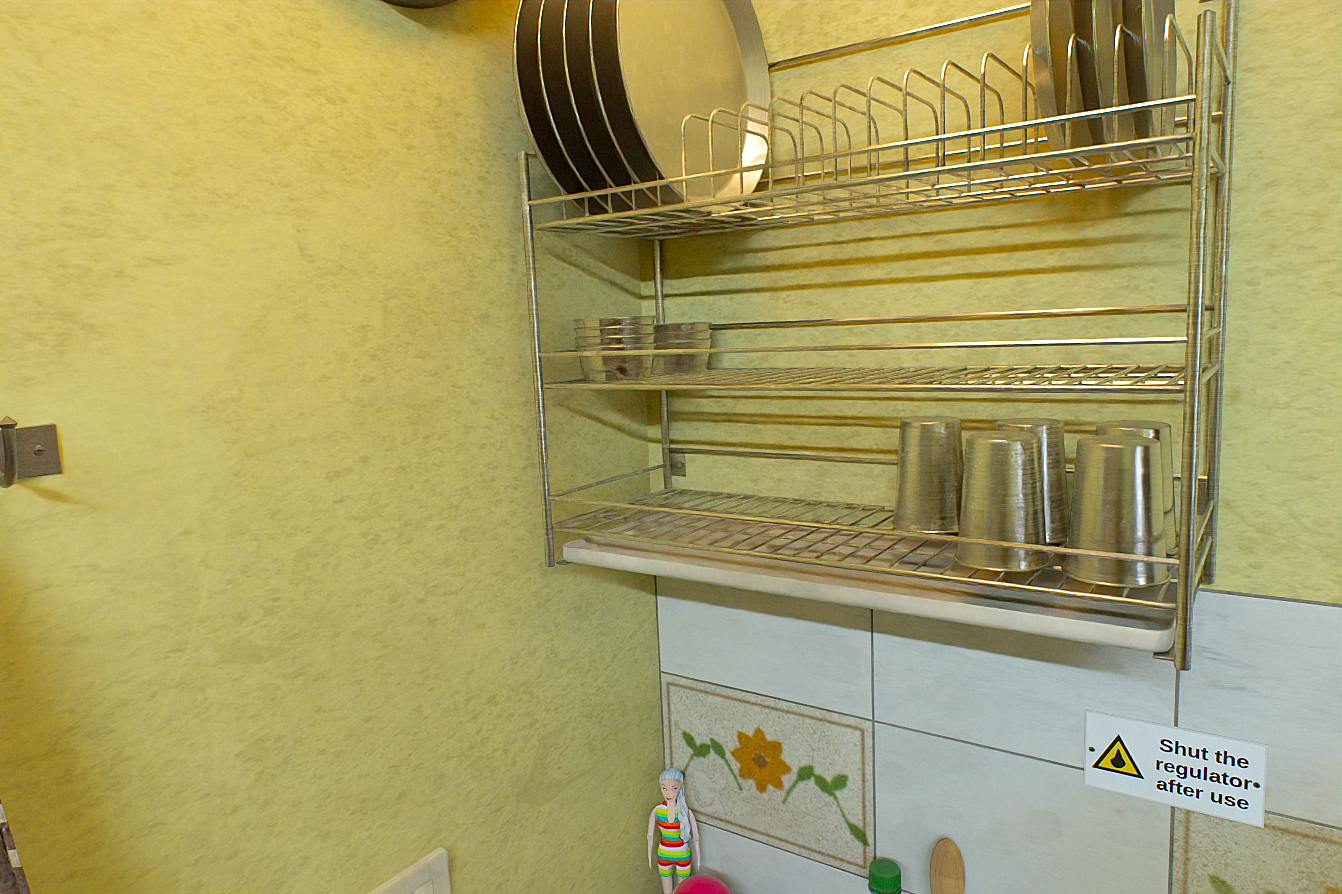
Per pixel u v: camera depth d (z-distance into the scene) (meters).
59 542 0.603
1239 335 0.767
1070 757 0.898
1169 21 0.596
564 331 1.011
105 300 0.620
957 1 0.861
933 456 0.836
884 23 0.904
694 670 1.159
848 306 0.969
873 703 1.018
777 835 1.120
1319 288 0.731
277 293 0.725
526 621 0.981
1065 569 0.698
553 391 1.000
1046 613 0.719
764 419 1.049
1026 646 0.907
